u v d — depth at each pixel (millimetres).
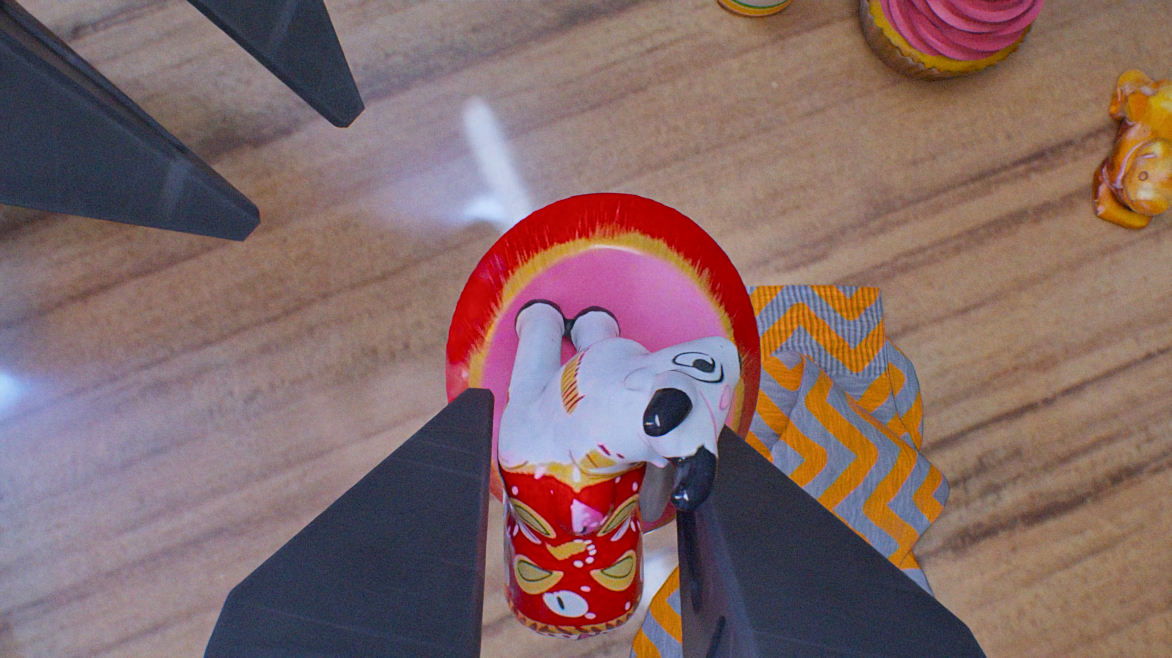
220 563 365
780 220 388
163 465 367
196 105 381
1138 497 385
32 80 96
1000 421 385
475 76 388
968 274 390
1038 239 393
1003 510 382
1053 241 393
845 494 357
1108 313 391
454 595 105
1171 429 388
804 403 353
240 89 383
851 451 356
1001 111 397
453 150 384
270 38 108
